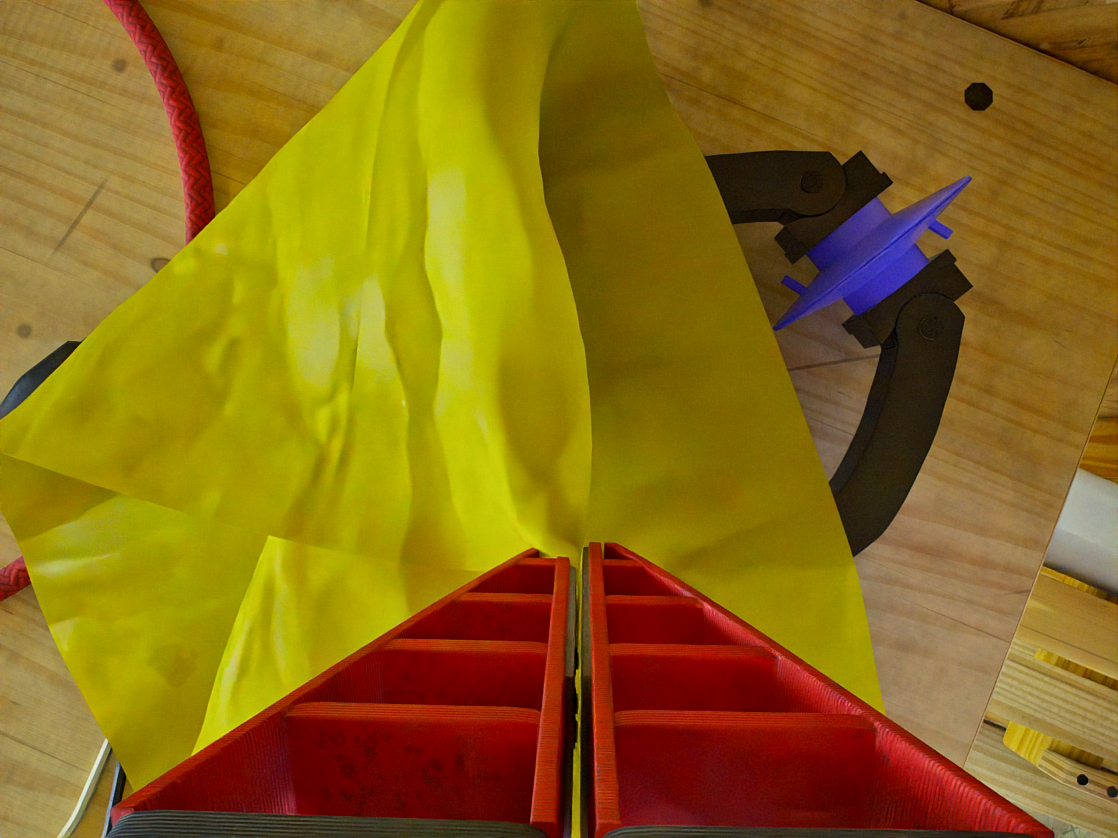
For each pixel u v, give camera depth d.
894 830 0.057
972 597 0.190
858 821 0.075
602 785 0.063
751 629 0.093
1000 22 0.195
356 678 0.084
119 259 0.192
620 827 0.058
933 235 0.194
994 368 0.193
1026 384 0.193
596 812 0.060
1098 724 0.421
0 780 0.187
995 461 0.192
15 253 0.192
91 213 0.192
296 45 0.195
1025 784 0.763
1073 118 0.196
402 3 0.195
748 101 0.195
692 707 0.089
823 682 0.080
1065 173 0.195
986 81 0.196
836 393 0.192
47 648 0.188
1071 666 0.431
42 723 0.187
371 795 0.076
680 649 0.088
